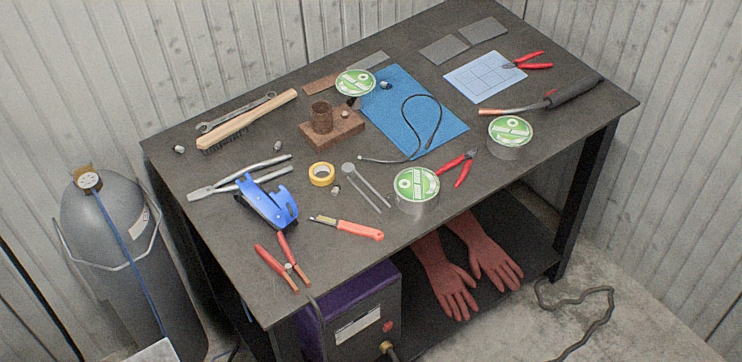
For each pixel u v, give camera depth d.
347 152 1.655
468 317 2.093
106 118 1.650
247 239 1.499
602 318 2.287
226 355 2.246
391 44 1.912
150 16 1.542
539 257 2.243
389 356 2.037
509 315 2.306
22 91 1.478
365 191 1.575
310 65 1.866
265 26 1.753
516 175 1.591
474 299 2.151
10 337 1.937
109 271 1.702
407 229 1.502
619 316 2.290
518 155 1.613
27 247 1.763
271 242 1.492
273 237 1.500
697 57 1.733
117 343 2.243
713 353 2.195
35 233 1.749
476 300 2.148
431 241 2.272
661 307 2.306
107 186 1.603
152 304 1.793
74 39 1.471
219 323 2.322
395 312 1.867
